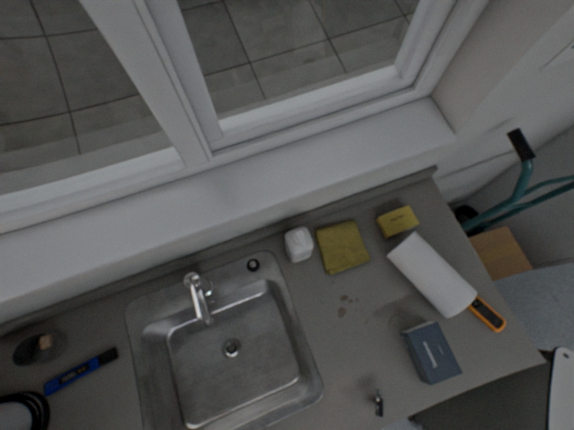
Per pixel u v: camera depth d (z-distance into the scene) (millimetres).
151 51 515
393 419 933
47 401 942
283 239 1092
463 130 928
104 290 975
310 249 960
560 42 691
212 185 862
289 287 1042
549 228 1552
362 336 999
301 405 936
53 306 960
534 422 1028
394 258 1003
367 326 1009
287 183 867
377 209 1132
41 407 921
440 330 943
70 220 826
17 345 929
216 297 1027
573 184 1253
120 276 965
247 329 1156
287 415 928
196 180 866
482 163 1349
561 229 1503
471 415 1263
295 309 1019
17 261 793
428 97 961
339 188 981
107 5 441
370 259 1075
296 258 1001
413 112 944
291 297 1031
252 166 882
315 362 974
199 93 650
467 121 878
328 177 875
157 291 1030
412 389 957
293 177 873
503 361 987
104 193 811
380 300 1034
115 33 473
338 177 875
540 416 1018
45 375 962
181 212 837
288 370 1116
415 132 923
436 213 1131
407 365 976
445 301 944
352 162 890
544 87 867
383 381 962
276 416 927
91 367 951
